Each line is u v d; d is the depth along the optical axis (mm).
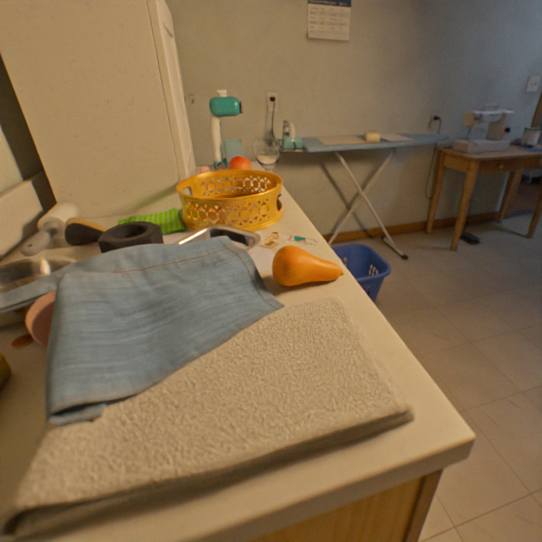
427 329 1715
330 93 2110
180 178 794
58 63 630
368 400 306
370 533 338
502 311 1850
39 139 674
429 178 2643
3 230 605
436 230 2860
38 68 624
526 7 2242
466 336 1668
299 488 259
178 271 474
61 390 272
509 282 2117
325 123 2189
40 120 661
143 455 261
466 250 2520
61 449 251
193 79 1851
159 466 253
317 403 303
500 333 1688
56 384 277
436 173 2570
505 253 2476
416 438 295
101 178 741
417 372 363
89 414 277
